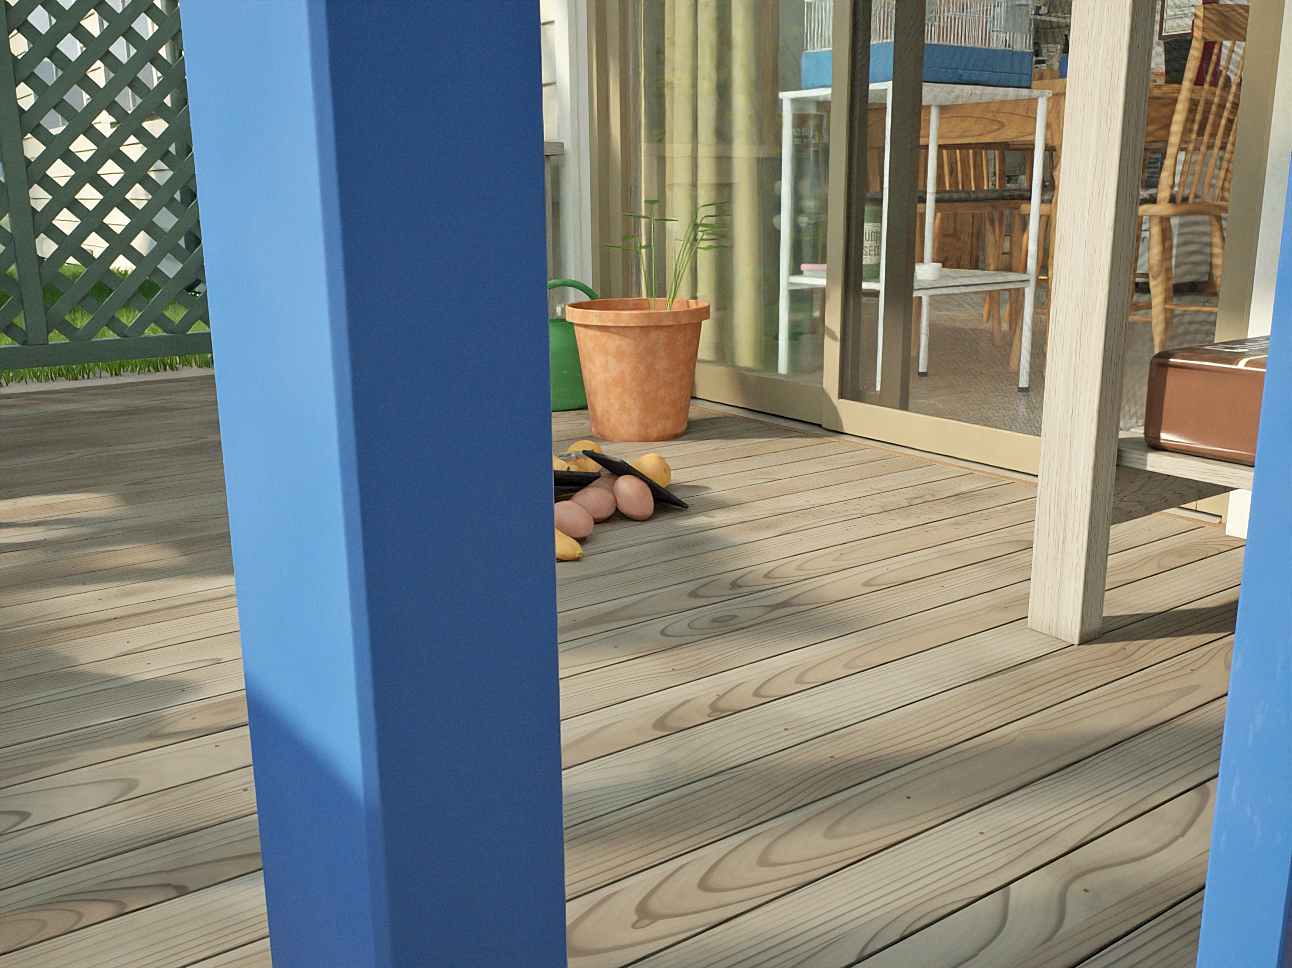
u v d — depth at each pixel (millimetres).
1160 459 1300
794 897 879
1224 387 1244
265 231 142
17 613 1490
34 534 1833
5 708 1215
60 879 911
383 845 151
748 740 1129
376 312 138
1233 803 496
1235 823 497
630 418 2435
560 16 2992
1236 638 483
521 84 147
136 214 3241
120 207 3223
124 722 1180
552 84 3101
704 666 1304
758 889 889
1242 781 491
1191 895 884
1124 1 1192
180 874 916
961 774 1059
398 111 136
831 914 858
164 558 1707
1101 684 1247
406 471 144
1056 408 1327
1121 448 1337
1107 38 1212
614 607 1489
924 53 2180
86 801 1028
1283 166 1622
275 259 141
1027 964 801
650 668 1300
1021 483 2086
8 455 2387
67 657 1346
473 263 146
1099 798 1016
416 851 155
